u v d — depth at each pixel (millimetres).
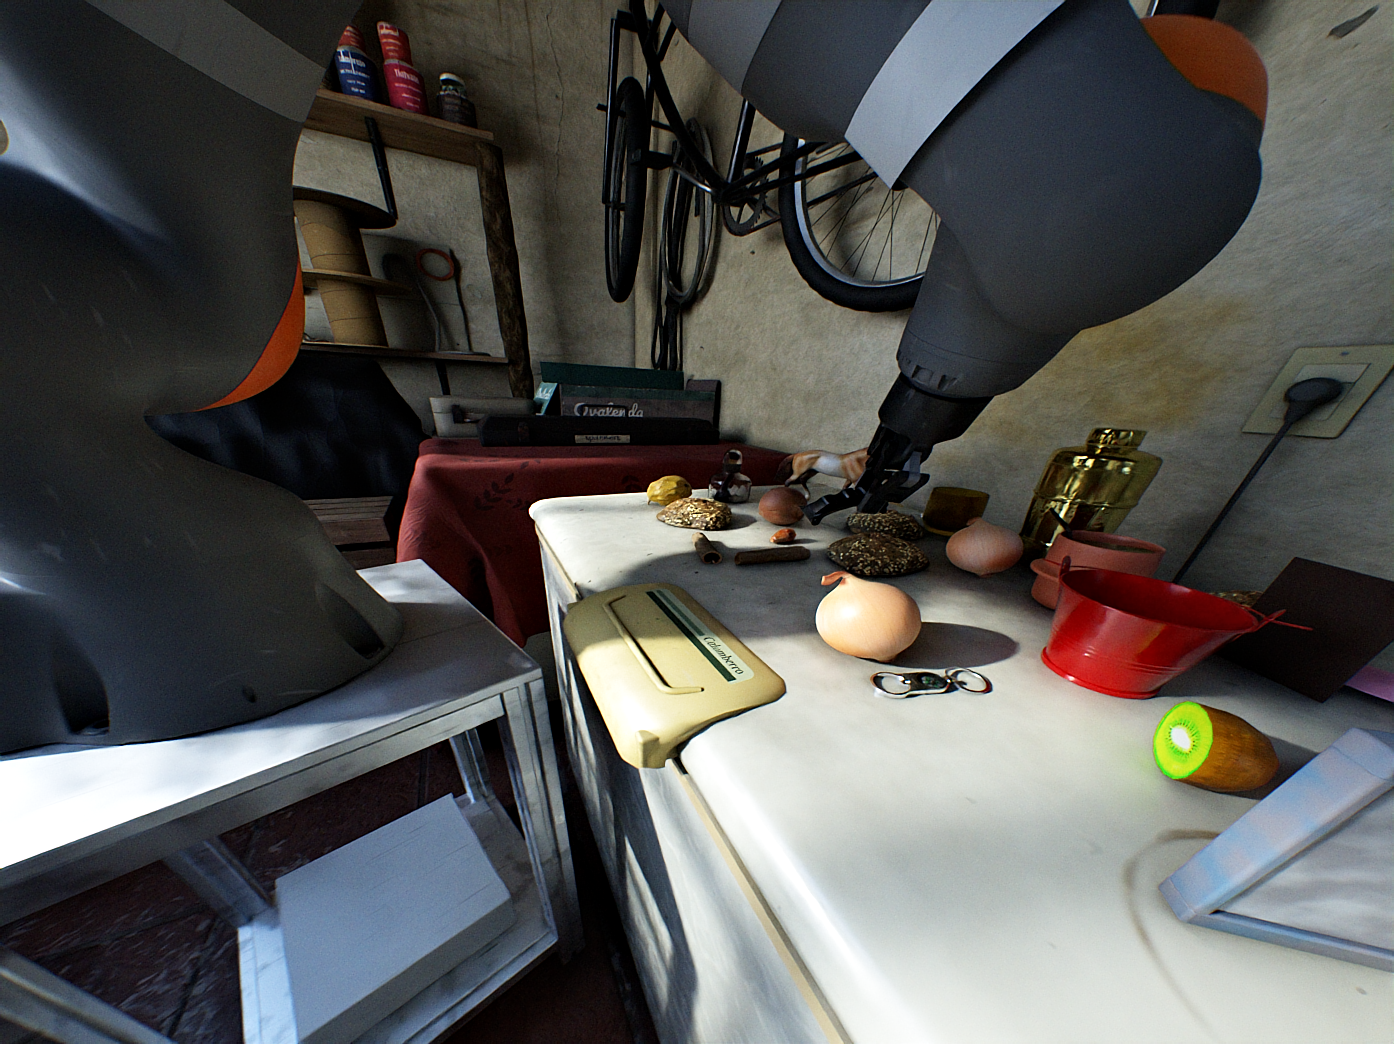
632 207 1234
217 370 309
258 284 293
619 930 806
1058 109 172
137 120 202
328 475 1250
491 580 944
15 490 251
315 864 695
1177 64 191
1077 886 196
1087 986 162
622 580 484
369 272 1519
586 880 884
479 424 1191
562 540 617
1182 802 240
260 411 1149
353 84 1296
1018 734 284
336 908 639
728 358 1533
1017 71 169
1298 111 482
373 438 1259
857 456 771
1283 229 504
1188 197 186
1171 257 205
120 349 259
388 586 578
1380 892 155
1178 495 619
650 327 1992
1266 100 197
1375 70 441
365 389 1295
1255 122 194
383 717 357
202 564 316
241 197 246
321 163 1496
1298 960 173
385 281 1461
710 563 540
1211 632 272
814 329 1159
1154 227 194
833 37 183
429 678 406
